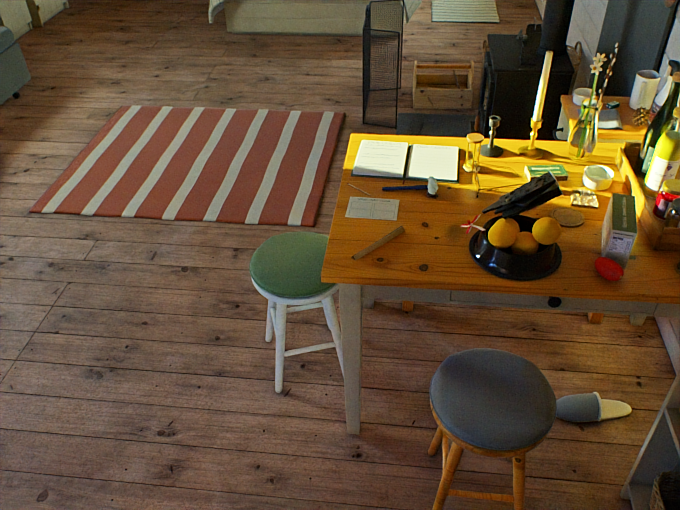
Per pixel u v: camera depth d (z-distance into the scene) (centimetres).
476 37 490.3
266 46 485.8
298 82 432.7
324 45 484.7
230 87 429.1
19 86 421.4
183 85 433.4
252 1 487.4
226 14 496.2
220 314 257.8
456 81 399.7
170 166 348.9
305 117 390.2
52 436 213.8
